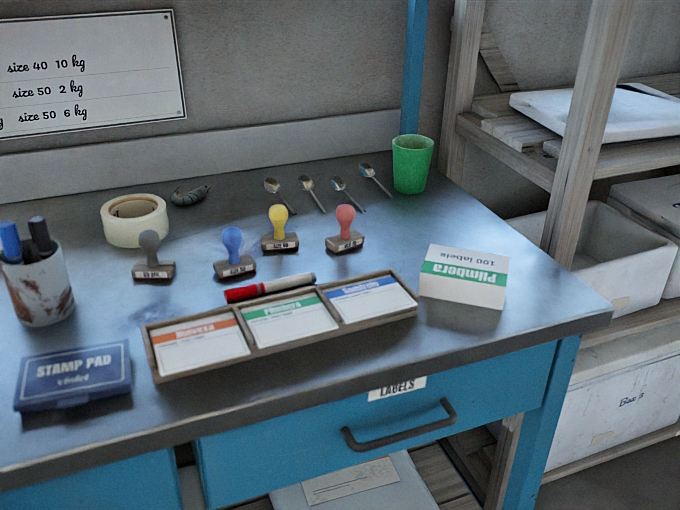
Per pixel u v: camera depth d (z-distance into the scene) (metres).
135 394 0.712
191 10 1.102
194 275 0.925
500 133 1.194
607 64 0.933
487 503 1.513
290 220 1.078
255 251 0.987
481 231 1.055
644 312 1.367
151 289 0.892
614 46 0.921
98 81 1.093
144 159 1.167
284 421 0.772
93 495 0.715
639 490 1.631
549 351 0.907
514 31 1.369
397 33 1.268
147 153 1.164
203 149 1.201
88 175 1.143
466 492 1.325
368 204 1.135
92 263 0.949
